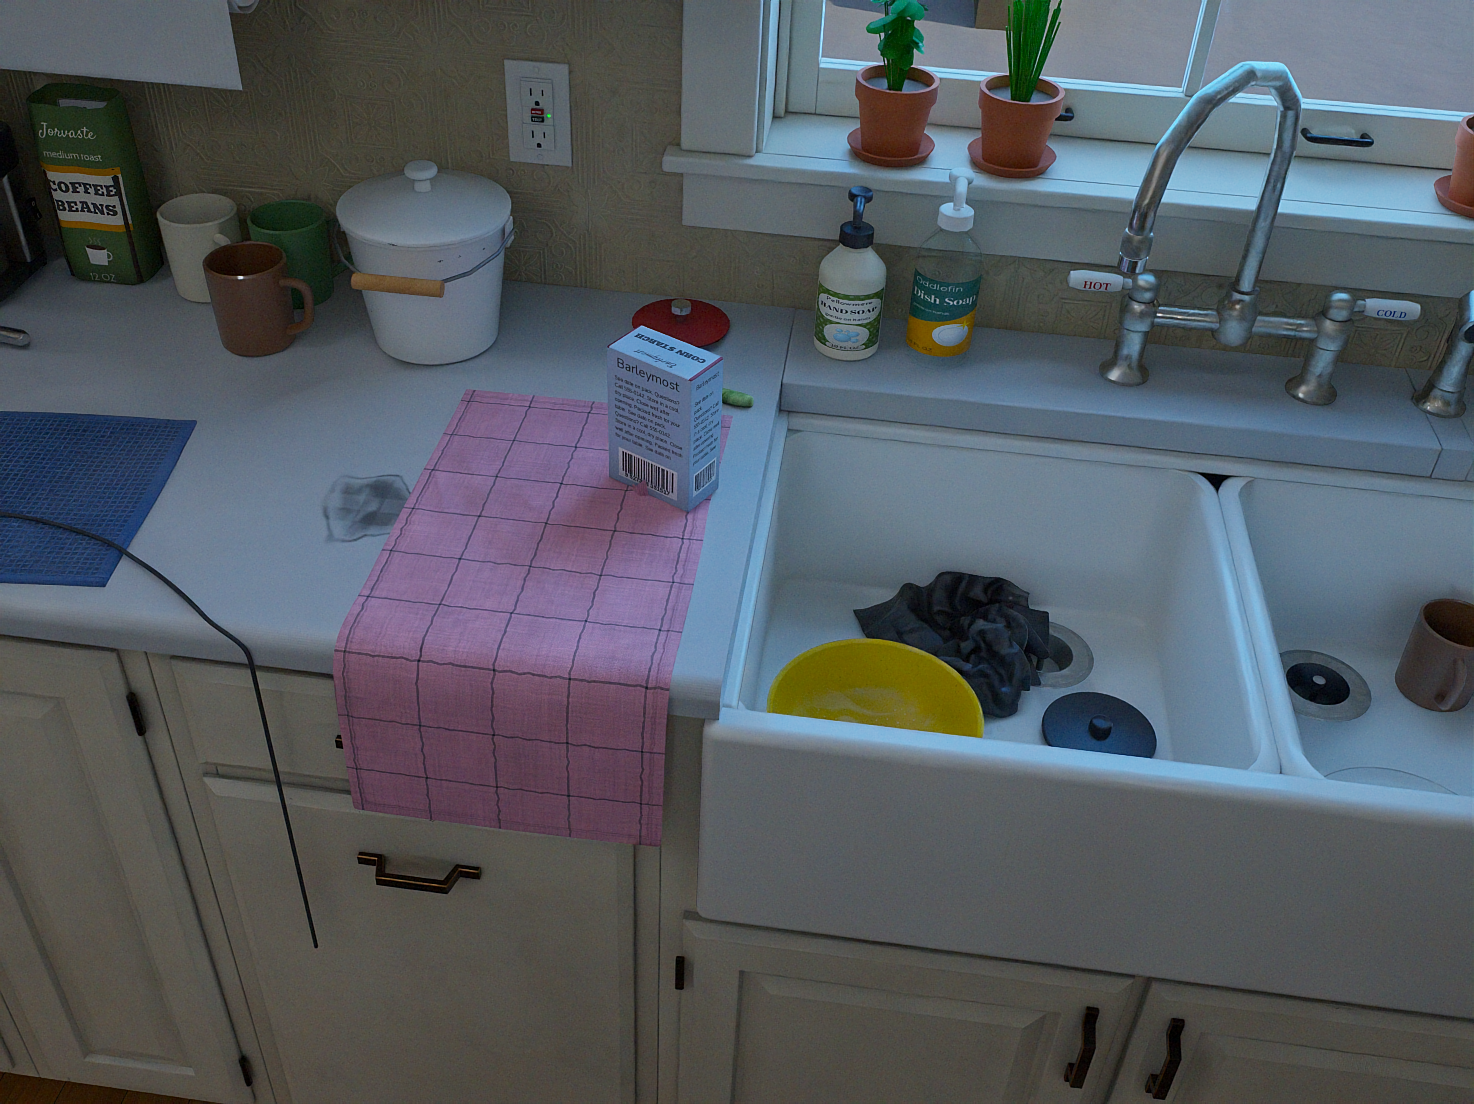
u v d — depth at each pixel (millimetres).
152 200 1683
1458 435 1502
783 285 1645
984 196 1513
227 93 1589
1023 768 1165
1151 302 1507
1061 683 1566
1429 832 1145
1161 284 1585
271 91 1581
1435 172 1579
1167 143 1245
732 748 1189
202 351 1535
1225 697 1314
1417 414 1532
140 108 1613
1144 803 1166
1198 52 1545
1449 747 1514
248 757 1312
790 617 1636
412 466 1386
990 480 1566
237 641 1193
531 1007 1500
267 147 1623
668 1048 1538
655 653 1188
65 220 1595
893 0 1483
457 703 1192
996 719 1520
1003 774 1167
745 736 1182
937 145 1583
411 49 1530
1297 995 1292
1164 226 1529
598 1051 1534
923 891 1268
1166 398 1537
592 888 1365
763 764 1196
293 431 1424
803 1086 1515
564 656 1183
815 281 1637
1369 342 1595
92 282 1643
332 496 1343
